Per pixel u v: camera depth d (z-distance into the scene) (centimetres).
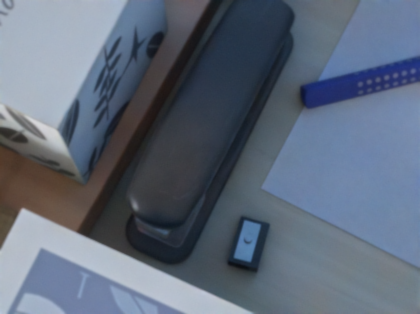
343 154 52.0
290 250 50.8
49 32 41.7
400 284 50.4
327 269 50.5
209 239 50.9
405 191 51.5
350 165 51.9
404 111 52.7
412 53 53.5
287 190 51.5
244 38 48.4
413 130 52.4
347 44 53.6
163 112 52.6
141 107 50.0
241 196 51.5
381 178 51.7
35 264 37.7
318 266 50.6
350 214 51.2
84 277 37.6
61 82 41.2
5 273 37.6
